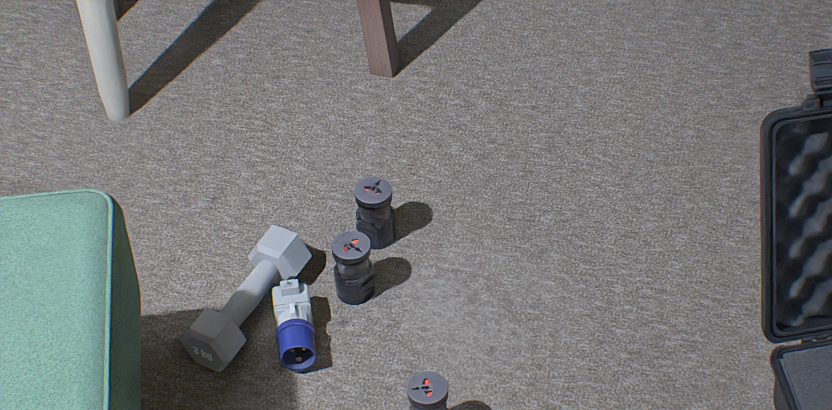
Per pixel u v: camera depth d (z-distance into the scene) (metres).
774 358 2.144
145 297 2.372
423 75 2.648
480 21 2.727
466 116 2.585
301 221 2.455
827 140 2.057
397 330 2.317
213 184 2.511
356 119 2.589
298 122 2.590
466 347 2.293
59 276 1.924
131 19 2.764
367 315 2.336
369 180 2.380
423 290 2.362
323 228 2.445
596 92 2.609
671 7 2.734
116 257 1.970
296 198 2.486
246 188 2.503
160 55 2.703
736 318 2.308
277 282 2.368
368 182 2.378
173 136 2.580
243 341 2.268
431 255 2.404
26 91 2.661
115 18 2.487
